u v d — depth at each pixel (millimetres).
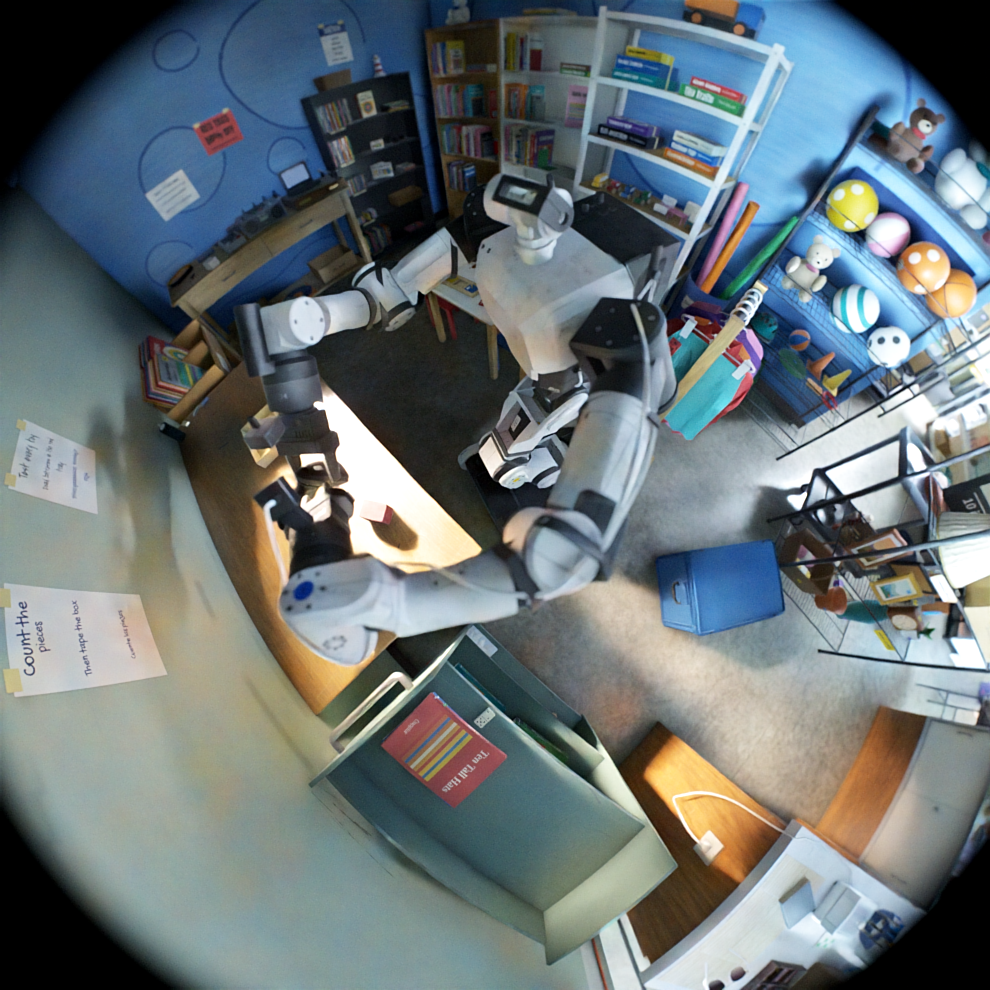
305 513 329
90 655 227
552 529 245
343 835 372
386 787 498
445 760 507
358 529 765
